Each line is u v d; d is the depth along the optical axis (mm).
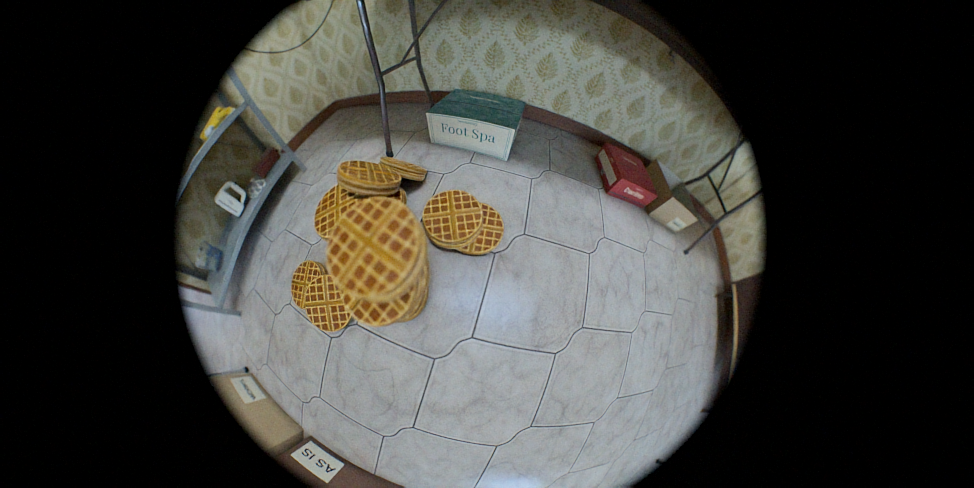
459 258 502
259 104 339
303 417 233
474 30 434
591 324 426
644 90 376
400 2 287
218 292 235
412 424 301
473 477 214
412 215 262
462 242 464
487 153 661
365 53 548
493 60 567
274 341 335
